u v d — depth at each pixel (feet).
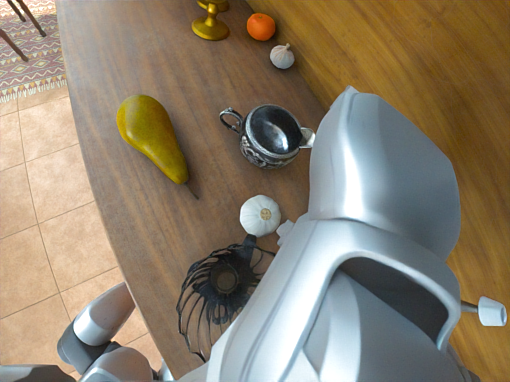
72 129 3.257
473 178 0.665
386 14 0.715
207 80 1.076
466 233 0.746
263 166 0.874
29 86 3.171
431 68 0.663
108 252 2.891
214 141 0.972
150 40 1.048
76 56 0.873
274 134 1.027
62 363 2.162
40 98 3.199
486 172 0.616
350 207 0.179
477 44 0.508
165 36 1.091
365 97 0.272
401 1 0.644
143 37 1.040
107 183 0.758
